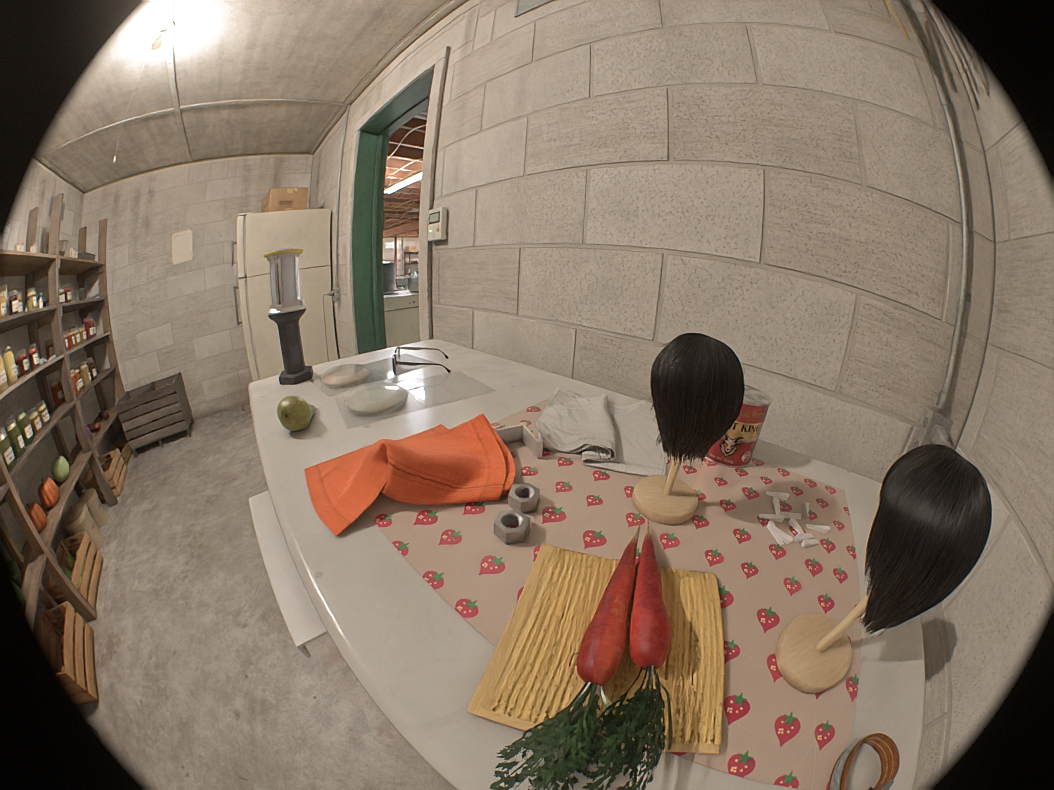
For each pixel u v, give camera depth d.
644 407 0.545
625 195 0.608
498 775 0.082
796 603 0.186
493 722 0.126
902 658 0.080
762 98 0.338
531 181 0.748
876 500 0.291
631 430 0.493
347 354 2.039
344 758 0.363
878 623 0.077
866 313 0.363
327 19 0.487
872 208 0.289
